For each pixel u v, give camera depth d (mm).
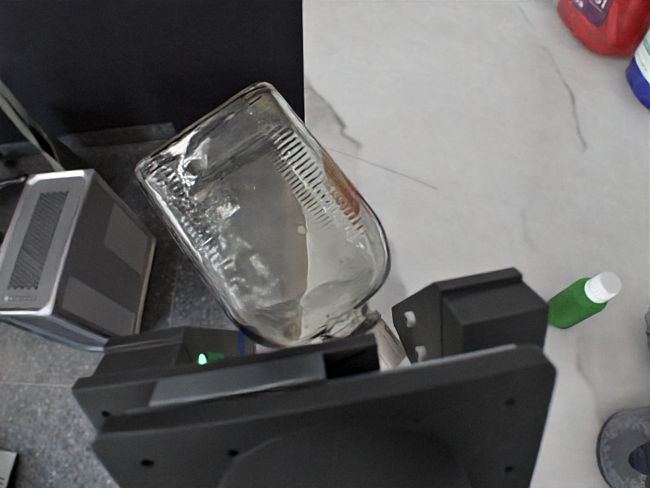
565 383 328
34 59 1320
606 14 473
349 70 531
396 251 398
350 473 65
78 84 1456
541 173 434
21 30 1199
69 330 1064
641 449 237
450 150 455
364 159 456
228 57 1279
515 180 431
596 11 485
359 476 64
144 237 1422
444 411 76
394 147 462
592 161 439
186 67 1305
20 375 1296
